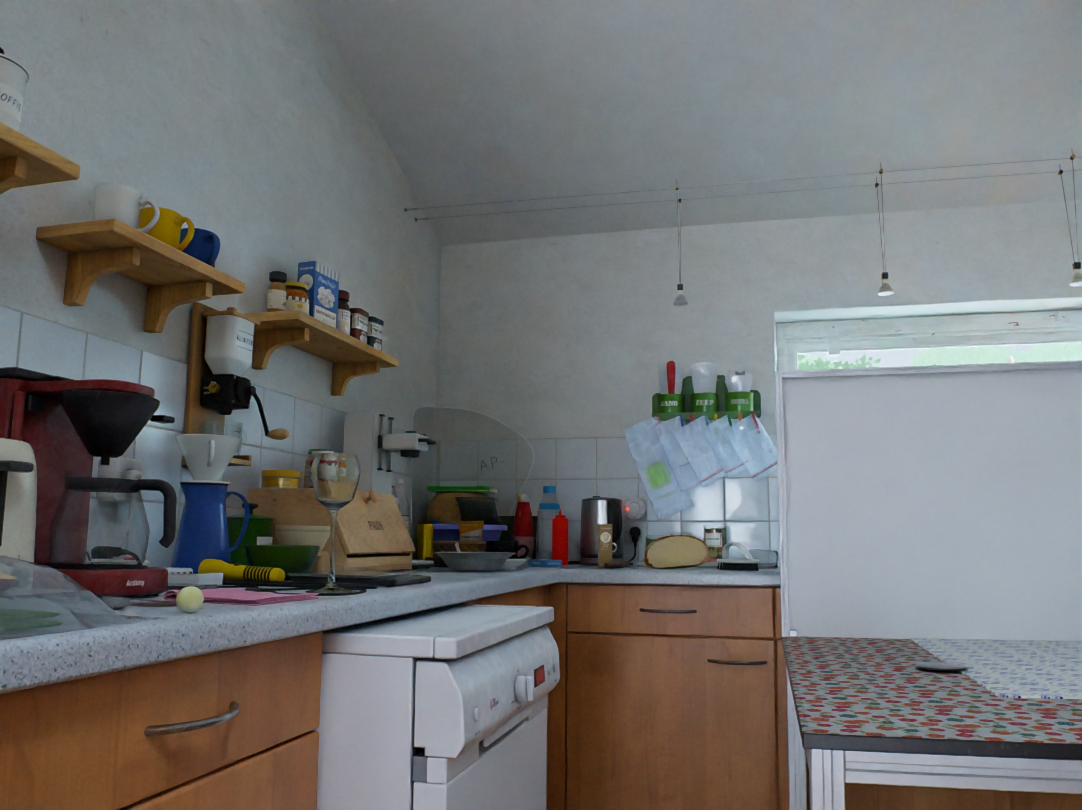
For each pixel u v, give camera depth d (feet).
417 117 9.428
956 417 7.560
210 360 6.228
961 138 8.970
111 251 5.053
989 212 9.816
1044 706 4.326
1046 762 3.560
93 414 3.849
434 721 3.928
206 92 6.528
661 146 9.500
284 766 3.704
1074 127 8.673
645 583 8.165
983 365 7.505
